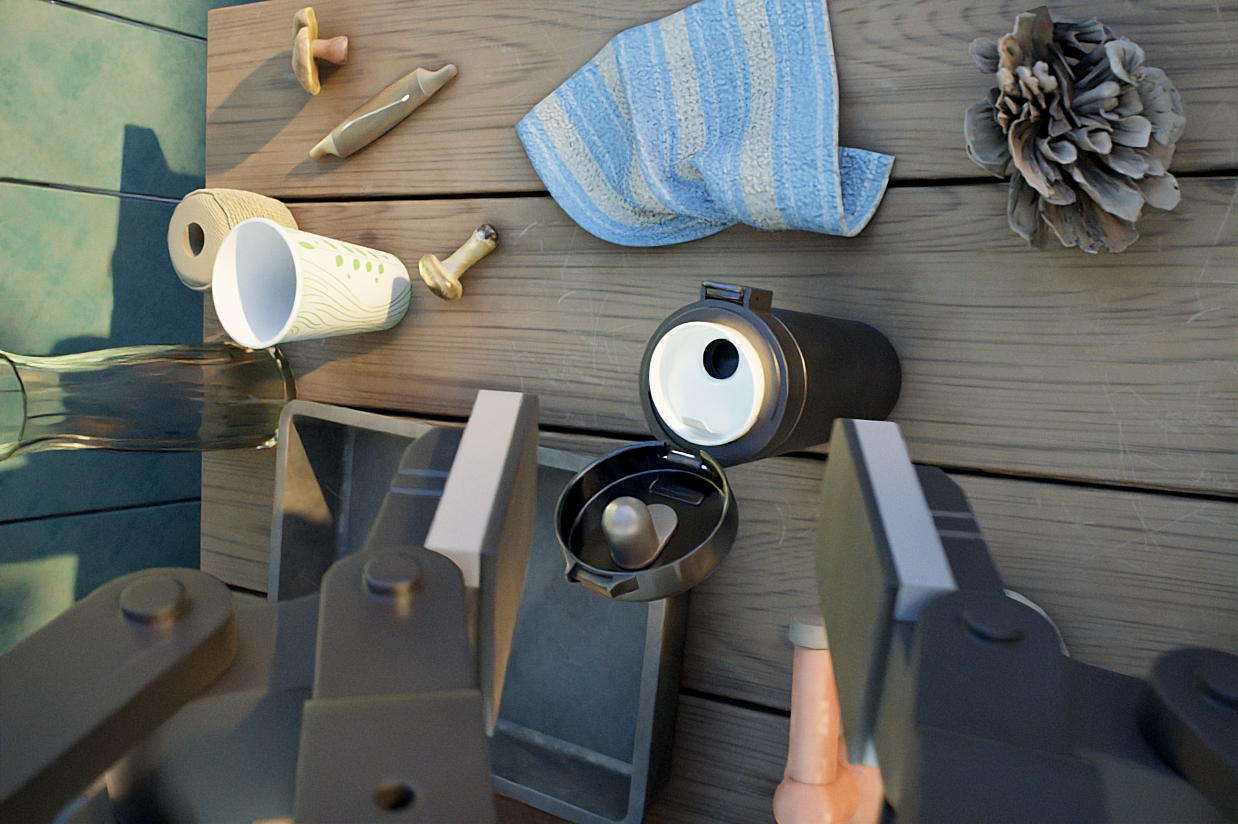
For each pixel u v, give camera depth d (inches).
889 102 24.48
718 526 18.21
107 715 3.35
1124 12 22.01
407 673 3.60
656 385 20.43
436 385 31.37
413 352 31.75
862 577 4.69
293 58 31.80
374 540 4.58
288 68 33.82
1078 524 22.84
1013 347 23.35
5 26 36.53
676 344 20.39
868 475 5.00
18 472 40.55
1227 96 21.17
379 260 30.91
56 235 39.55
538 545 29.55
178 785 3.83
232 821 3.97
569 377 29.07
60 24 37.92
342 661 3.63
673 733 27.53
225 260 29.45
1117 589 22.51
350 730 3.08
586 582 18.23
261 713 3.81
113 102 40.08
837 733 16.13
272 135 34.29
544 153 28.74
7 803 3.06
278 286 30.84
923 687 3.72
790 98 25.06
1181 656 3.96
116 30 39.53
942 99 23.89
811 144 24.27
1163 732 3.76
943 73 23.86
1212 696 3.74
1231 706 3.71
